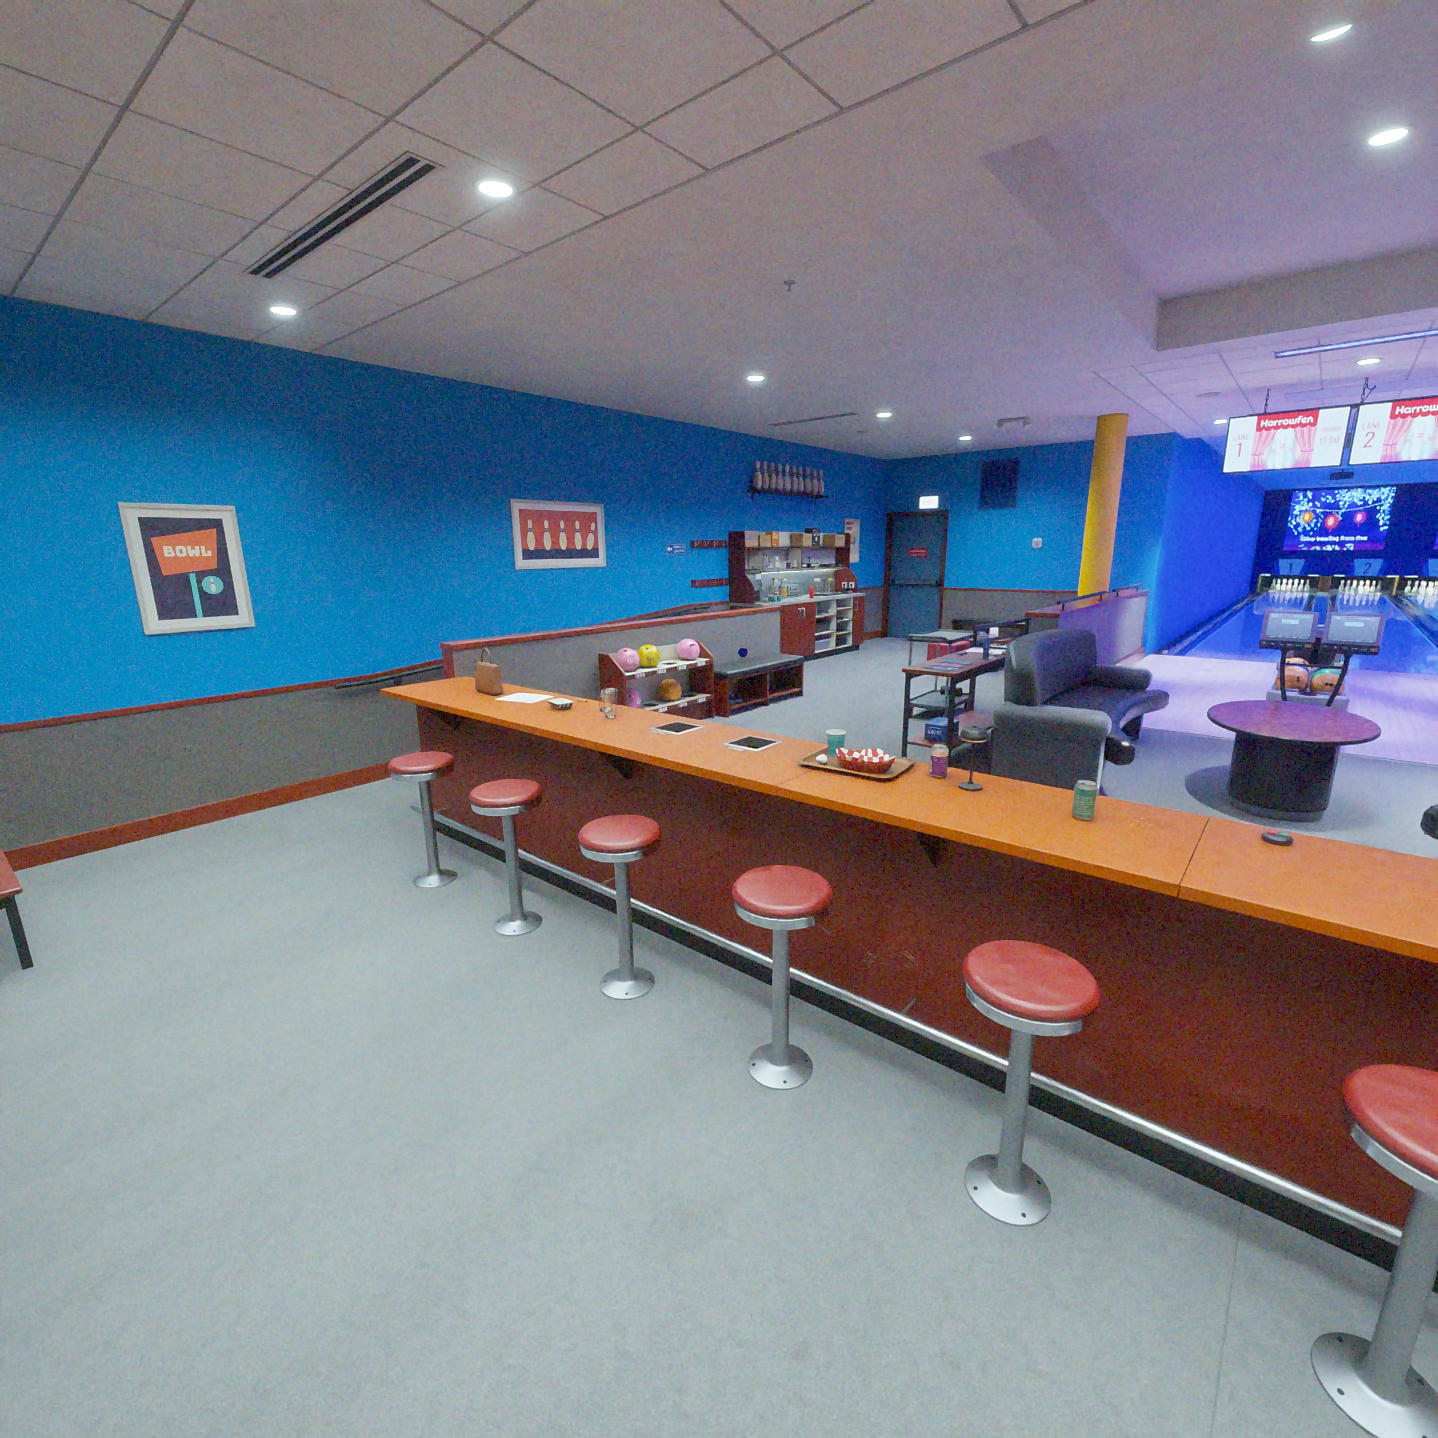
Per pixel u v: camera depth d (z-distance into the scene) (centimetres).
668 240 344.9
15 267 367.9
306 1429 159.7
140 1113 251.0
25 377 418.2
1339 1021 188.3
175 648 492.5
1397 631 1285.8
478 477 646.3
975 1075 261.4
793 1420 160.3
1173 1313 181.7
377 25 202.4
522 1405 163.8
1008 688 468.9
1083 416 828.5
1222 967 203.4
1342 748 559.7
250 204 304.8
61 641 447.1
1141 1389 165.5
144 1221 210.2
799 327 482.8
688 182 290.3
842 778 274.3
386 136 256.3
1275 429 691.2
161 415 468.4
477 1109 251.0
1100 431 823.9
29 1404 165.1
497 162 274.2
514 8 196.7
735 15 201.2
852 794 256.4
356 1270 195.1
